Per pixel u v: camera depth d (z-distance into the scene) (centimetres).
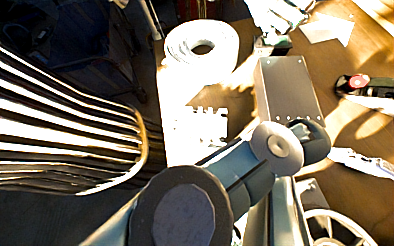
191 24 31.6
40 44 180.4
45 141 23.5
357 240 17.2
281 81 25.0
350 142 24.9
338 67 31.0
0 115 18.7
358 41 33.4
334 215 18.0
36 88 22.3
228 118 28.4
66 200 107.2
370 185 22.3
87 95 33.5
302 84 24.5
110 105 38.5
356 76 26.1
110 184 41.8
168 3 193.8
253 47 33.8
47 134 21.9
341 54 32.3
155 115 129.3
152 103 134.4
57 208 105.5
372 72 30.0
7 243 99.3
